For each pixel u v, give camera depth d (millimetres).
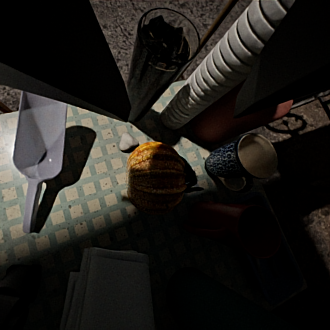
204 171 300
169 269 255
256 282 262
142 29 164
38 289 221
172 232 267
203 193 291
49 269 228
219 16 619
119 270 188
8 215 233
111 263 194
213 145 315
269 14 119
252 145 247
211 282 211
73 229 243
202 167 301
